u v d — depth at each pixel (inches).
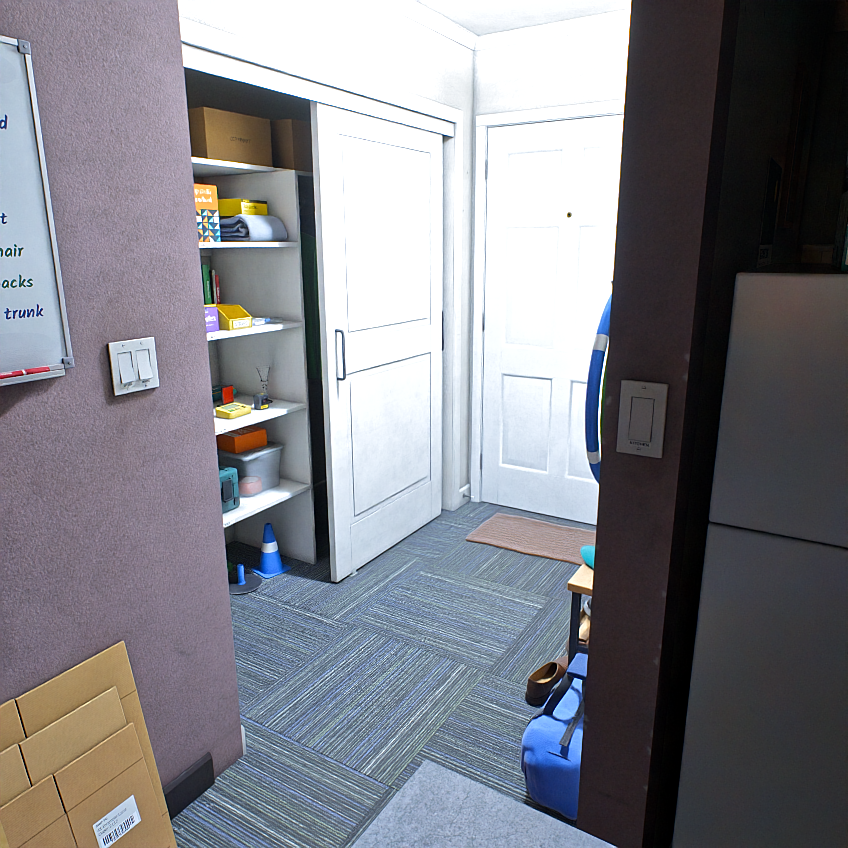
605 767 47.98
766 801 43.58
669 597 43.94
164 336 62.30
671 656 48.04
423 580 119.97
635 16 36.43
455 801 36.89
